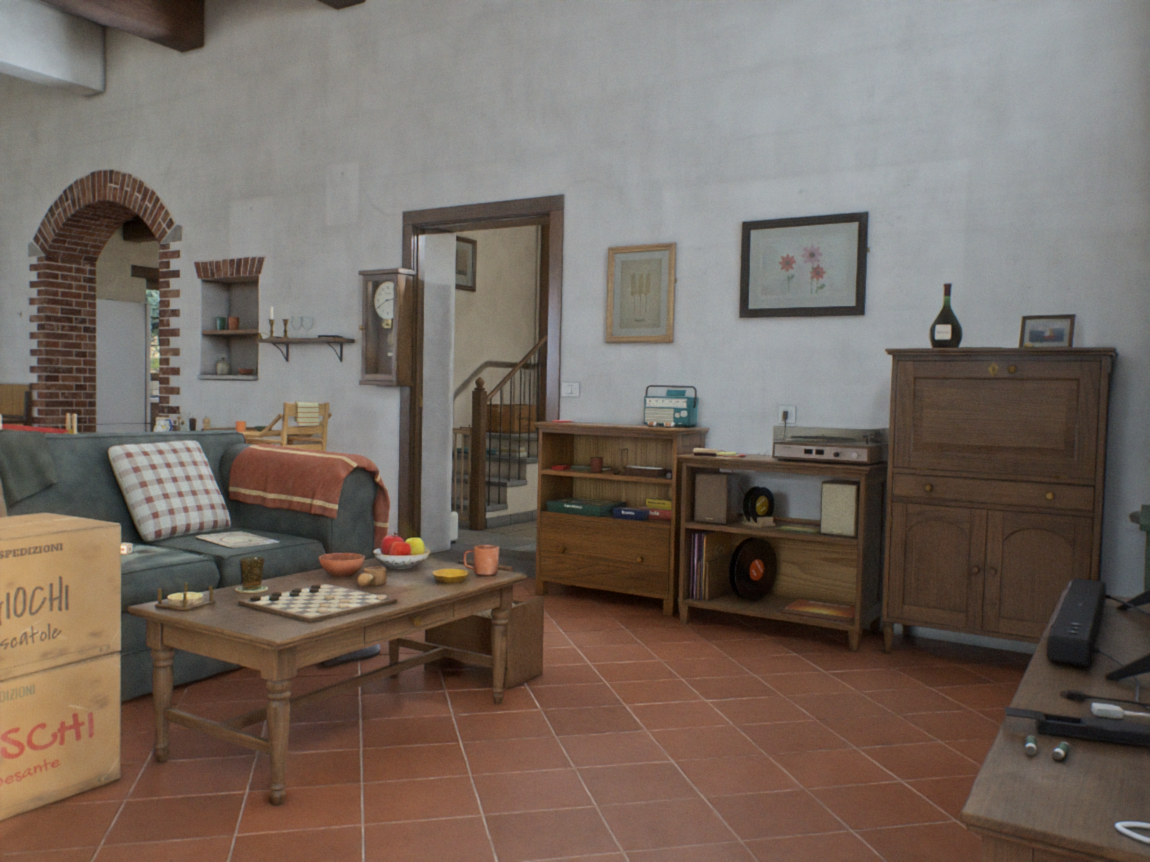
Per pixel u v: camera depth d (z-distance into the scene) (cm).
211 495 397.7
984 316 410.6
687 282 485.2
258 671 353.0
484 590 304.6
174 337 711.1
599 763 273.2
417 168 579.5
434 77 570.4
